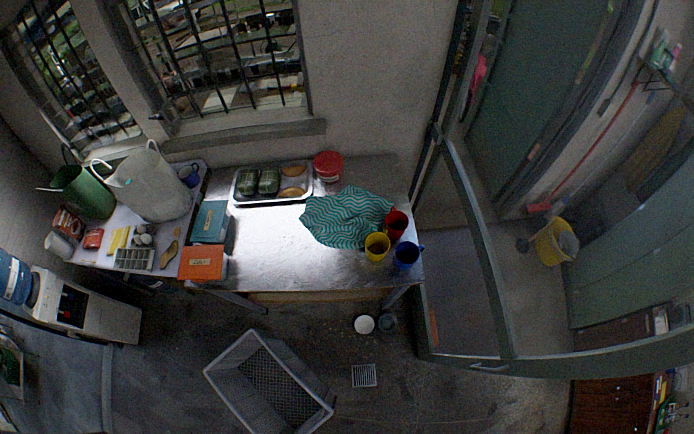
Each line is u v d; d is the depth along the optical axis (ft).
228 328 4.650
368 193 3.134
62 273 3.058
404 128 3.125
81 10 1.071
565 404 2.844
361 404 3.736
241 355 3.905
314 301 4.261
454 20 1.858
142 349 4.140
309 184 3.170
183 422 3.242
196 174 3.202
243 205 3.113
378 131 3.161
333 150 3.431
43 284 1.996
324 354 4.364
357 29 1.996
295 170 3.304
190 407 3.496
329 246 2.741
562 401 2.922
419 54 2.221
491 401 3.420
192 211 3.015
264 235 2.856
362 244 2.713
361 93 2.648
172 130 2.947
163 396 3.537
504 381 3.625
